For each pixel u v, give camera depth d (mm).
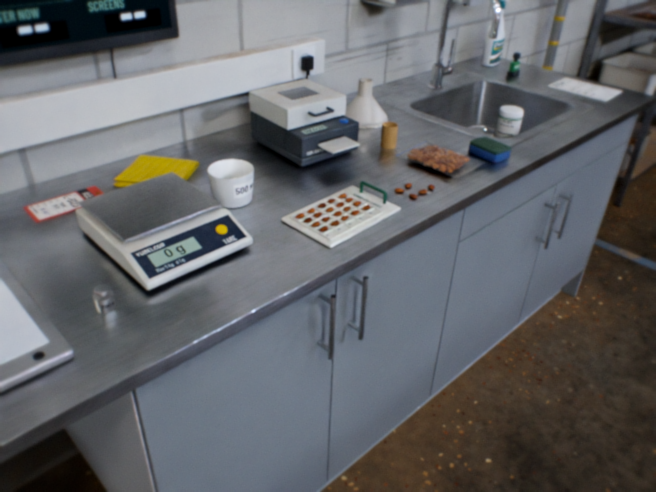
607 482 1741
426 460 1789
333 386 1348
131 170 1367
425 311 1523
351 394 1429
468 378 2086
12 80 1202
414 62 2109
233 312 960
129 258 1004
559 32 2603
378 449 1818
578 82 2094
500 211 1587
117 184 1313
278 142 1463
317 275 1054
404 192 1339
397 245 1279
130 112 1360
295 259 1096
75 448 1756
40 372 824
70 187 1313
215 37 1493
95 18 1183
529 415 1950
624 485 1734
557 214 1916
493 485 1722
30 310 917
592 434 1891
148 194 1155
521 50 2611
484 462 1789
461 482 1727
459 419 1928
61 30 1147
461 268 1567
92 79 1317
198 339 902
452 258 1501
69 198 1266
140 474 1110
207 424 1074
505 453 1819
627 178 3125
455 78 2098
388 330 1422
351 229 1176
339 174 1409
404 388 1642
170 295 993
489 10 2305
